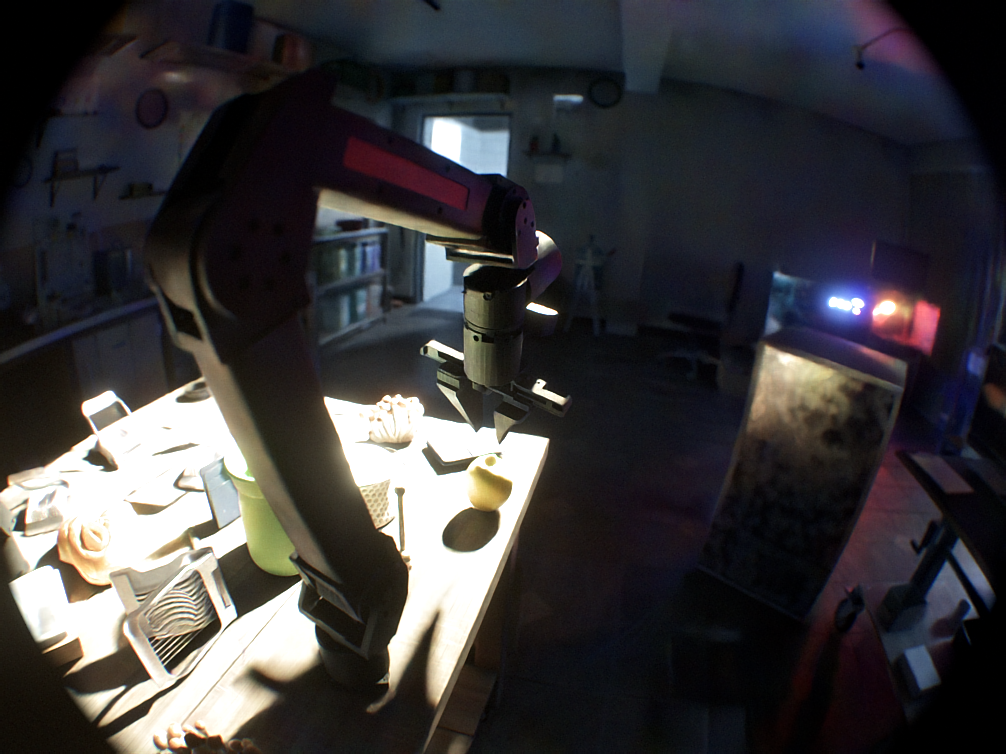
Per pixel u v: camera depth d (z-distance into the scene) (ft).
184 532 1.620
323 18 8.529
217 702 0.953
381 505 1.857
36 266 4.137
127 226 6.343
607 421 9.024
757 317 14.309
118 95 5.066
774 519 4.290
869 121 10.125
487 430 2.665
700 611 4.499
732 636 4.104
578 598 4.750
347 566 0.974
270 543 1.447
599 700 3.485
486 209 1.162
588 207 14.628
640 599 4.727
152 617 1.044
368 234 12.643
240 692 1.016
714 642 4.055
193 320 0.684
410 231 16.313
